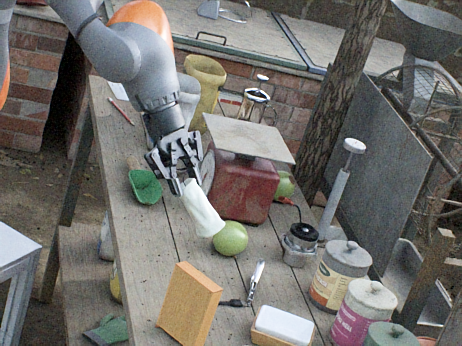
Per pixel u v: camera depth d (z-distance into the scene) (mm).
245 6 4976
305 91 4481
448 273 2377
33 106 4282
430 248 2363
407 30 3047
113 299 2991
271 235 2521
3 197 3969
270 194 2492
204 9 4586
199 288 1920
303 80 4455
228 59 4316
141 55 1898
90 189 4250
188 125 2727
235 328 2096
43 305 3398
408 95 3100
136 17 1915
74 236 3247
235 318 2131
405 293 3188
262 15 4921
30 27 4116
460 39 3022
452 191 5074
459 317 2202
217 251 2367
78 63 4654
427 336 2945
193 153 2025
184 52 4290
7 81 2240
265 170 2478
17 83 4220
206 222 2029
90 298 2959
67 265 3081
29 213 3922
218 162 2458
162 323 1998
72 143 4394
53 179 4230
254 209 2503
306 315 2227
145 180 2525
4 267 2349
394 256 3390
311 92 4487
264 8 5227
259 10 4986
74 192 3236
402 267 3346
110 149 2688
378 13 2738
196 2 4783
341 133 3007
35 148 4369
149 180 2528
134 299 2081
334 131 2883
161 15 1949
